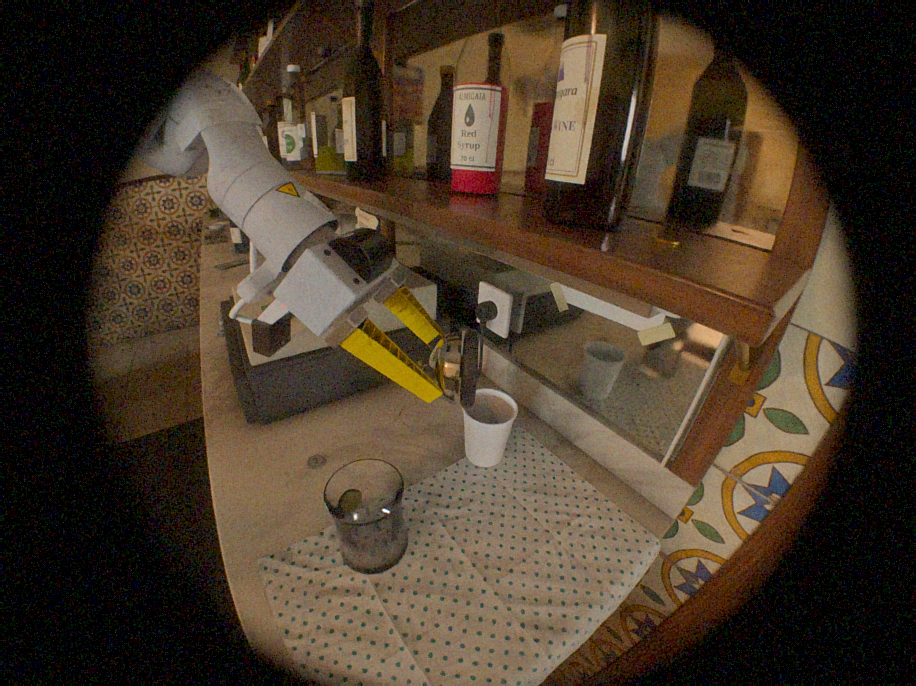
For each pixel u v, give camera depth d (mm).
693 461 382
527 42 429
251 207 270
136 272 2177
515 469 491
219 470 442
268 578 325
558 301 509
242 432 511
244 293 297
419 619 309
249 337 513
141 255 2158
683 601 452
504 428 453
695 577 429
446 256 727
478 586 343
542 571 361
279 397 526
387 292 366
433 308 659
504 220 283
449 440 535
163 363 2094
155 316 2381
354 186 499
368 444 516
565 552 382
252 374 484
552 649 287
